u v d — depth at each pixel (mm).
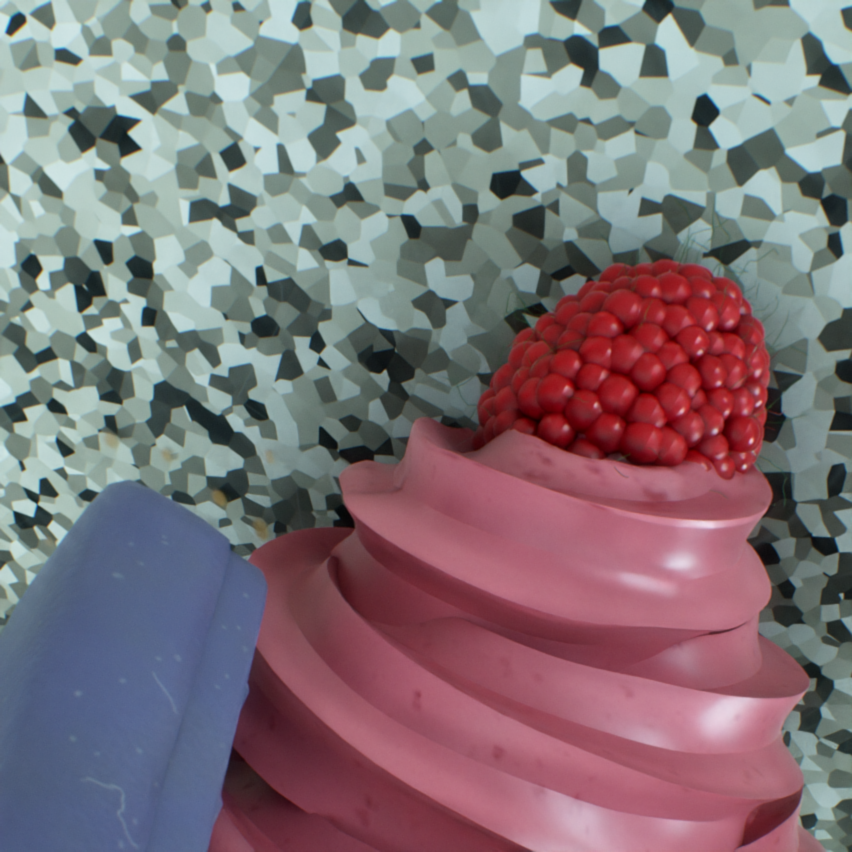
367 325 106
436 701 75
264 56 92
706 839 81
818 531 109
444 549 78
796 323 98
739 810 82
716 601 81
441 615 81
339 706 76
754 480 86
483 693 76
